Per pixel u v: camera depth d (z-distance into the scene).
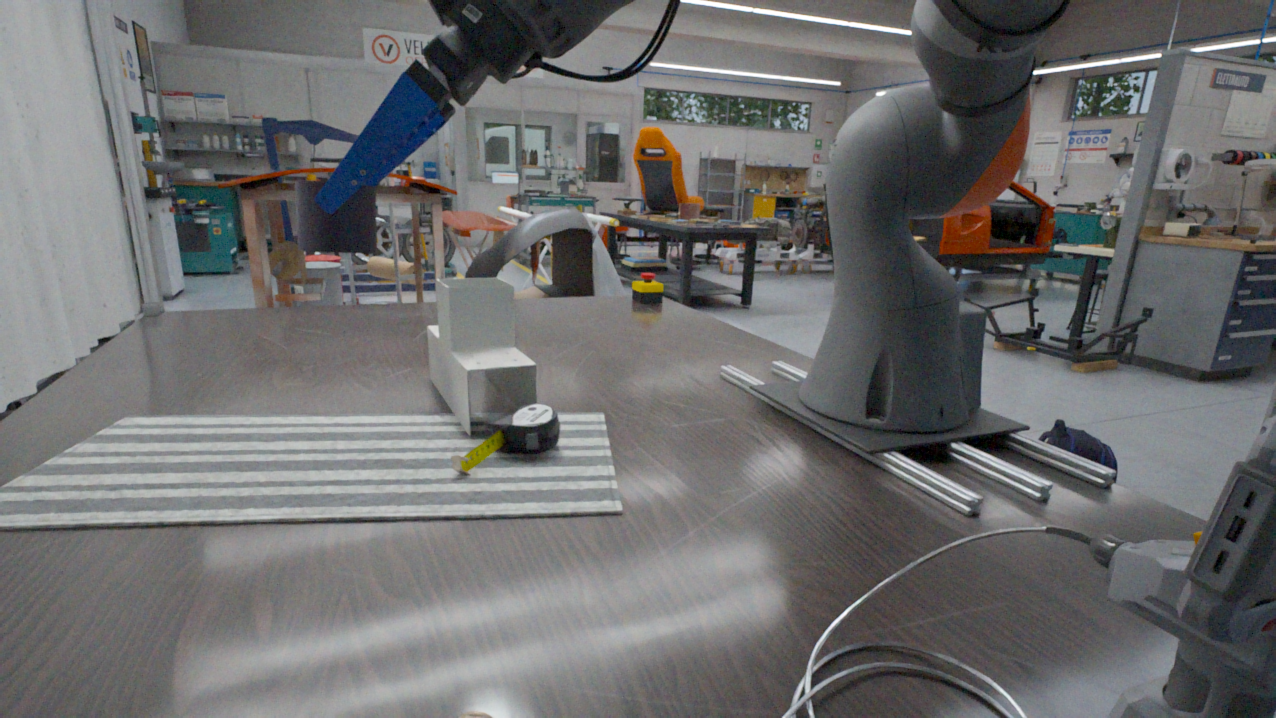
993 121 0.779
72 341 1.188
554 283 3.561
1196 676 0.350
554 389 1.119
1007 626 0.555
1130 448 3.249
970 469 0.862
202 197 8.692
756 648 0.517
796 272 9.151
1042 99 11.398
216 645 0.500
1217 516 0.279
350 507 0.700
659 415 1.015
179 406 0.981
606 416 1.003
